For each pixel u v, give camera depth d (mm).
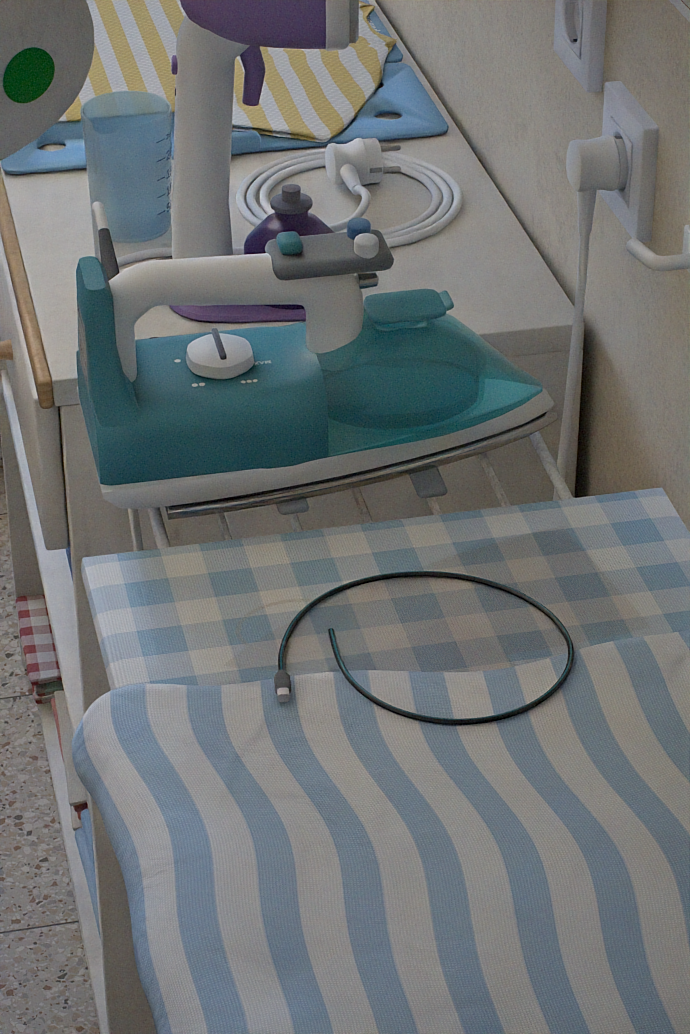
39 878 2542
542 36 1835
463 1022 1124
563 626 1388
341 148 1958
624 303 1715
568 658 1360
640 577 1438
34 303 1803
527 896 1198
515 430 1584
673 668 1358
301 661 1367
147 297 1471
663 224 1610
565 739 1304
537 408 1589
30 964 2432
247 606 1413
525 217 1944
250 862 1217
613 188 1644
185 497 1503
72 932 2472
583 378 1837
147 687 1337
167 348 1540
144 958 1184
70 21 840
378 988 1143
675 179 1576
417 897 1197
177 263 1477
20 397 1891
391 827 1243
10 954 2444
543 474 1836
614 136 1641
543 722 1317
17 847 2585
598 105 1719
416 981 1147
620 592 1424
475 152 2076
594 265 1775
